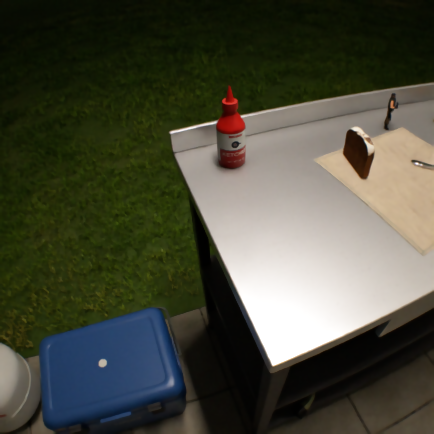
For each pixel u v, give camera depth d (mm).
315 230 634
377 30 4649
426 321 909
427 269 549
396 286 531
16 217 2001
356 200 686
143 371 974
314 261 583
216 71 3472
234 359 1187
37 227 1939
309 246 607
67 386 939
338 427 1109
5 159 2556
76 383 946
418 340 1166
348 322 494
